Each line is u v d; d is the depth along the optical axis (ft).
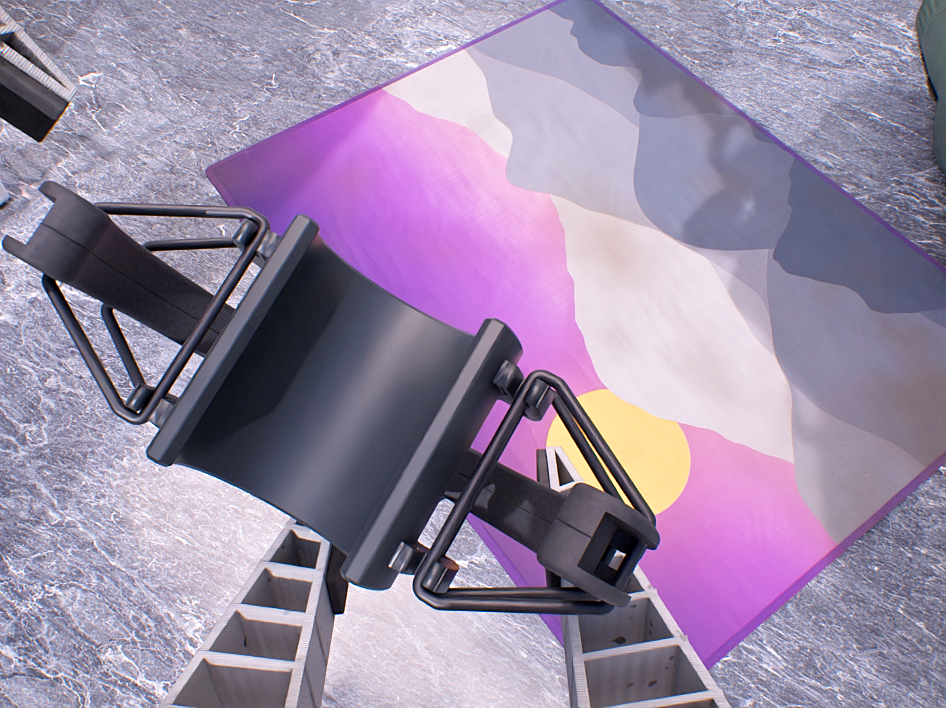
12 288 1.730
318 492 0.399
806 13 2.222
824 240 1.794
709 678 0.375
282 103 2.031
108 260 0.359
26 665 1.330
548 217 1.827
